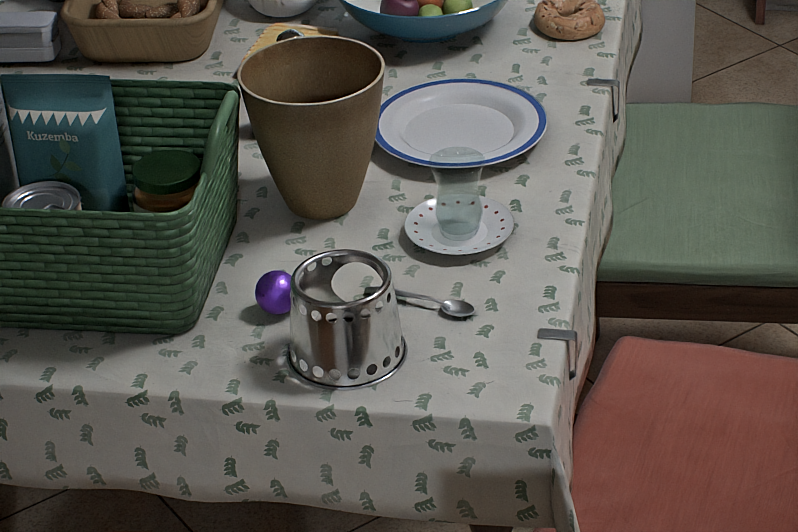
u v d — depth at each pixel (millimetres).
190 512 2728
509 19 2319
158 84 1918
